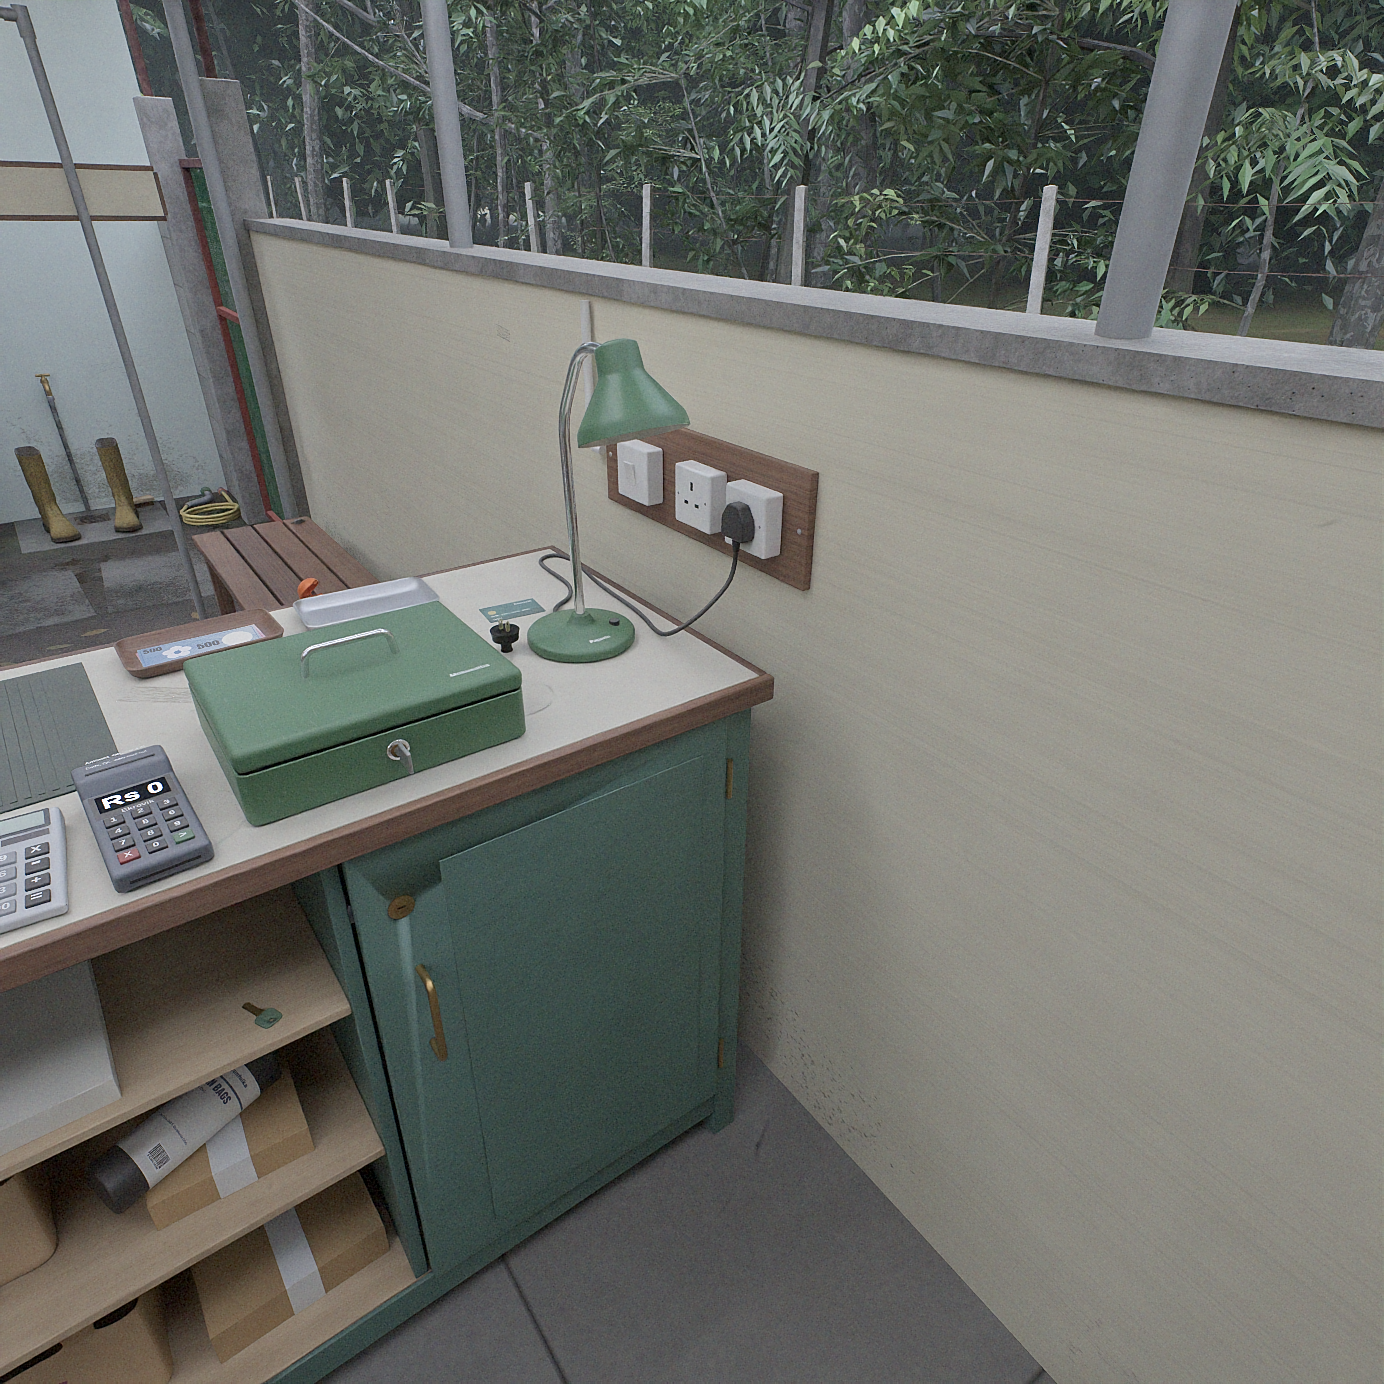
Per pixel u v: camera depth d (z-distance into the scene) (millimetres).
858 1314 1340
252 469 4278
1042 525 901
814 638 1236
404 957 1003
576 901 1126
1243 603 769
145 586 3692
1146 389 774
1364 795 737
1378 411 651
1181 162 762
